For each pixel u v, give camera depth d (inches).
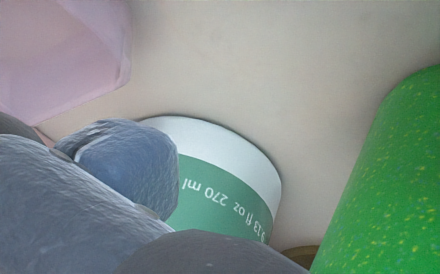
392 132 6.97
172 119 9.29
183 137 9.08
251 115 9.00
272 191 9.46
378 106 8.21
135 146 4.07
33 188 2.08
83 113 10.01
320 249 6.72
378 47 7.52
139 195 4.05
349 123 8.59
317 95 8.36
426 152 6.46
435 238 5.74
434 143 6.51
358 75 7.92
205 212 8.56
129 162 3.99
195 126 9.16
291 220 10.65
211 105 9.07
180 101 9.18
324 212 10.23
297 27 7.62
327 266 6.25
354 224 6.36
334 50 7.73
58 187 2.11
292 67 8.12
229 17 7.79
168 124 9.25
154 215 2.20
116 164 3.94
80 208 2.05
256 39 7.93
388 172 6.55
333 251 6.34
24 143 2.30
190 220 8.45
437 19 7.01
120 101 9.54
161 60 8.66
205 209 8.58
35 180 2.11
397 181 6.38
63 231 1.98
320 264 6.42
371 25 7.31
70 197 2.09
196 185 8.70
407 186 6.26
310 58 7.93
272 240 11.26
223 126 9.33
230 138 9.18
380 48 7.52
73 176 2.22
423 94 7.09
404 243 5.81
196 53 8.39
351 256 6.05
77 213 2.03
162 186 4.20
